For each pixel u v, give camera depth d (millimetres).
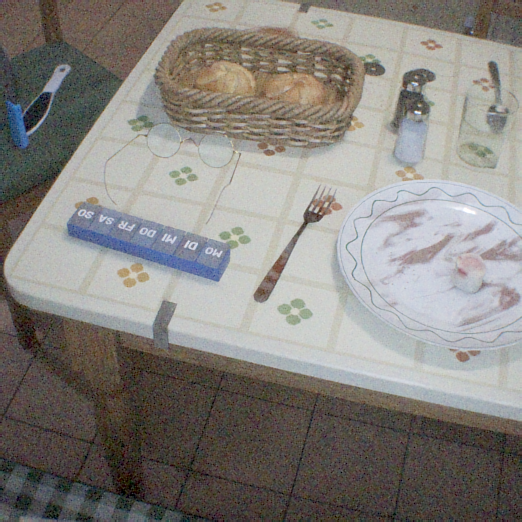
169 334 819
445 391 769
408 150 991
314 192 963
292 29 1236
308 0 2610
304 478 1526
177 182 968
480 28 1621
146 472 1523
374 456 1563
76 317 842
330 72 1102
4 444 1549
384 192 937
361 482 1522
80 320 844
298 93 1022
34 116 1549
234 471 1533
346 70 1080
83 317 839
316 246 900
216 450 1564
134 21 2715
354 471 1539
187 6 1281
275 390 1669
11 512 966
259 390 1668
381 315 805
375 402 903
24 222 1995
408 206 932
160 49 1182
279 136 1011
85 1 2821
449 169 1005
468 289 846
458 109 1101
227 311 830
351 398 909
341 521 1462
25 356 1705
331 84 1108
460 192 946
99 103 1592
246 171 986
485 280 862
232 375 1693
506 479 1526
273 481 1520
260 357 805
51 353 1714
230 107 983
